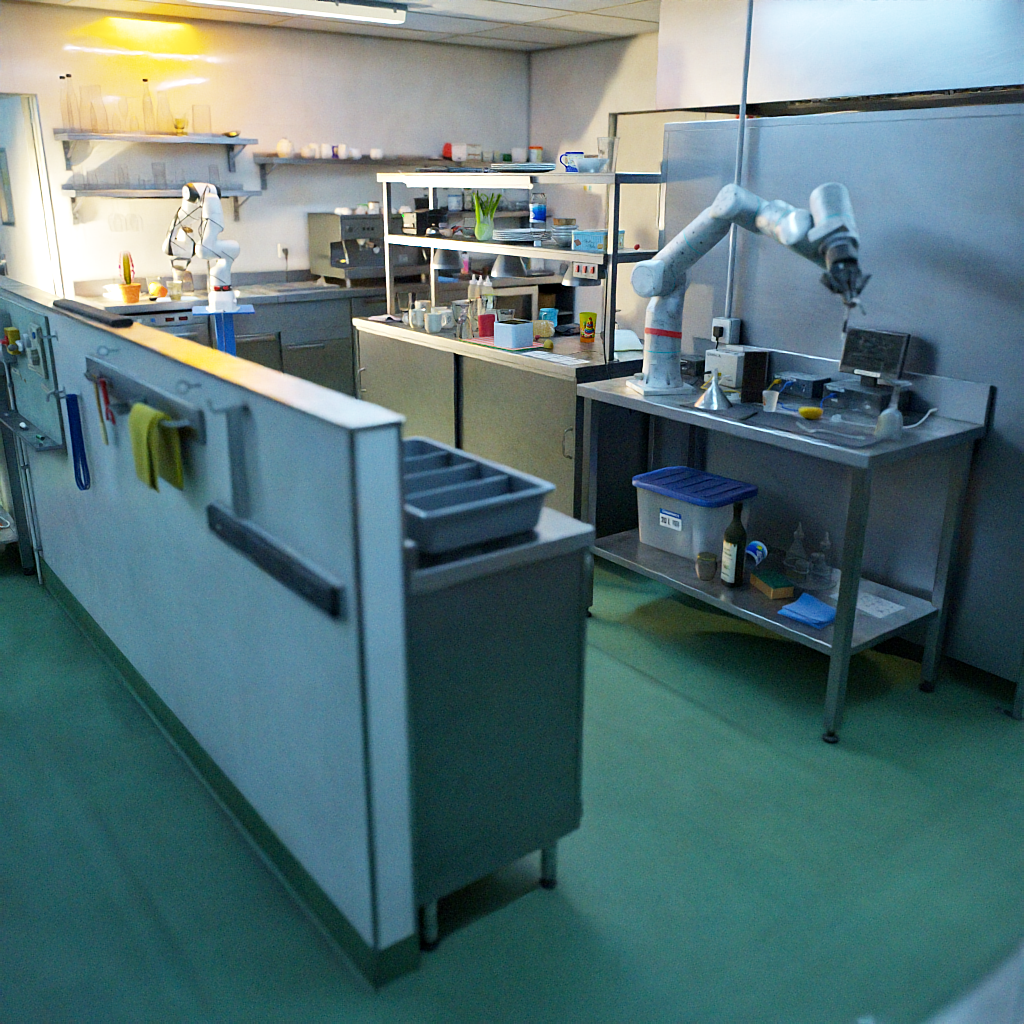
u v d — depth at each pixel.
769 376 3.588
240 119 6.474
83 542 3.441
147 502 2.723
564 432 4.004
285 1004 2.022
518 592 2.014
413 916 2.060
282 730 2.213
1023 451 2.930
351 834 2.007
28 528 4.225
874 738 2.999
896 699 3.226
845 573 2.810
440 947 2.174
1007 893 2.348
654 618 3.812
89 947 2.169
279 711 2.206
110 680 3.321
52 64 5.751
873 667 3.437
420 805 2.002
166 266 6.430
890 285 3.170
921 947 2.181
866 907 2.301
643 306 7.282
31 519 4.013
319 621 1.933
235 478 2.062
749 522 3.828
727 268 3.681
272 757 2.300
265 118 6.570
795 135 3.344
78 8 5.756
